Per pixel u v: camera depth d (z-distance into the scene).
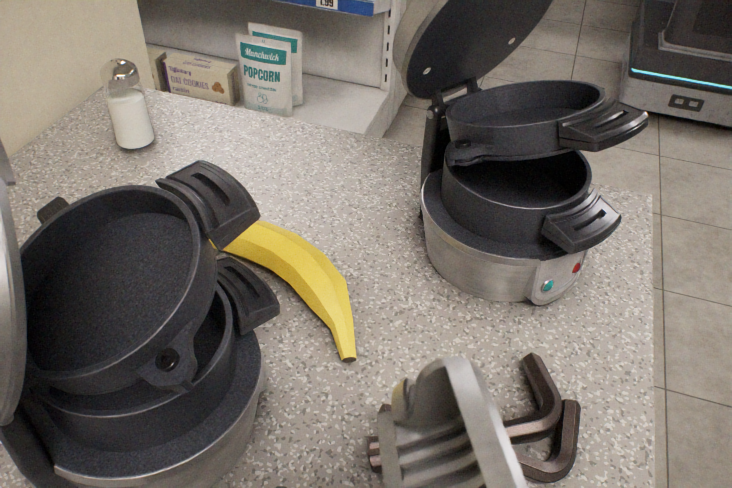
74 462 0.328
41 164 0.607
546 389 0.409
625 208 0.591
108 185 0.588
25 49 0.625
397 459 0.139
